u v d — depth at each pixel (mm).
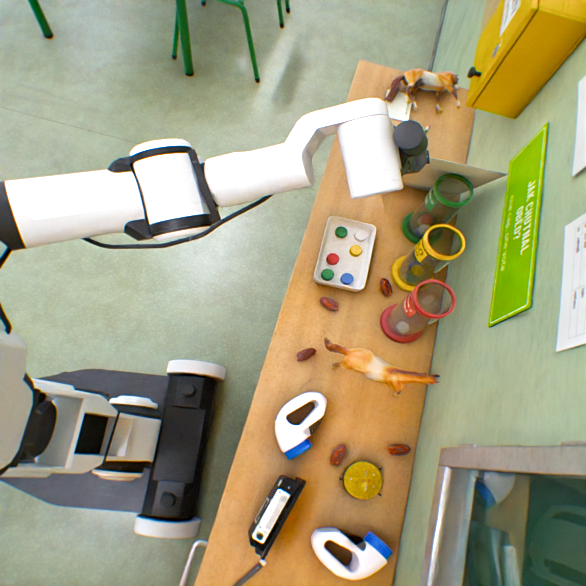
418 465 996
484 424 777
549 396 630
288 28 2506
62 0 2394
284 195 2140
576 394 578
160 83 2281
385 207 1239
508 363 761
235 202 645
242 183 618
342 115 575
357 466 976
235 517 941
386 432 1034
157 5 2456
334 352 1017
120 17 2399
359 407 1047
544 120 911
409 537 929
